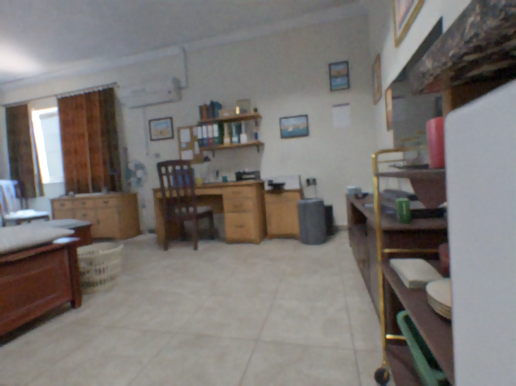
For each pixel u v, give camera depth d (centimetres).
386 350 88.8
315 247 271.6
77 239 168.6
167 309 158.6
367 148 327.7
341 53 329.0
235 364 106.8
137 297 179.1
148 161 409.5
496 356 19.7
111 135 417.2
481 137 19.9
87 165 426.6
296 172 351.9
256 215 299.3
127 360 114.1
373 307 143.7
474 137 20.8
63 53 380.9
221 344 120.6
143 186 385.9
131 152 416.5
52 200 414.6
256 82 358.7
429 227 94.0
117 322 147.3
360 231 198.5
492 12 15.5
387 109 249.9
